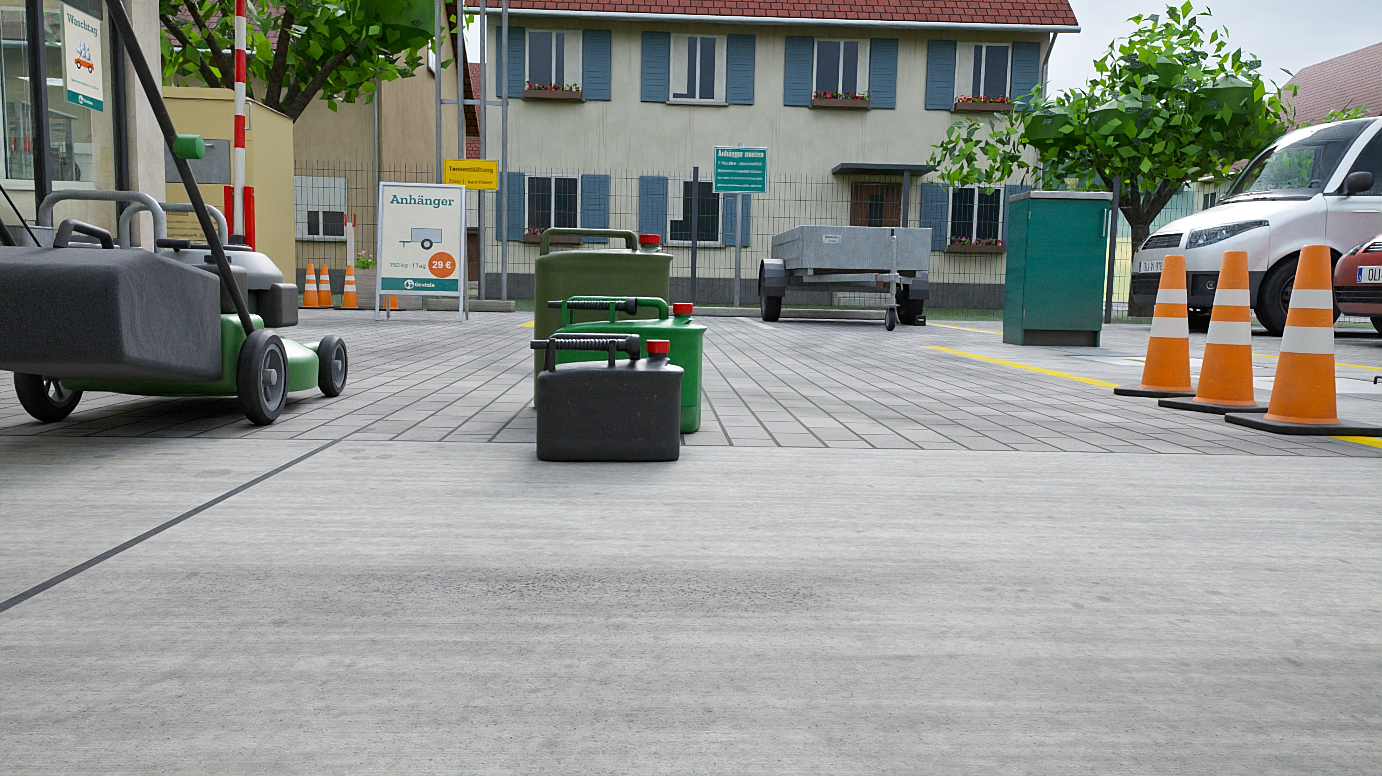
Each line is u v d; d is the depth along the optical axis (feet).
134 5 23.879
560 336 6.322
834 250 29.285
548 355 6.321
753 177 37.032
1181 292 11.019
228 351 7.296
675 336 7.379
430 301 36.163
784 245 32.732
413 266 26.700
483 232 36.401
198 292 6.823
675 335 7.377
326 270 36.283
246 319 7.323
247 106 32.693
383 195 26.867
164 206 22.686
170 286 6.428
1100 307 21.083
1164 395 10.850
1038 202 20.830
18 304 5.754
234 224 26.129
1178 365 11.011
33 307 5.760
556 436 6.185
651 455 6.250
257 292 8.336
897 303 33.778
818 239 29.238
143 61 5.792
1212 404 9.689
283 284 8.448
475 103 36.145
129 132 24.027
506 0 35.691
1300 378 8.438
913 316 32.573
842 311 37.034
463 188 27.133
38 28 20.602
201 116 32.672
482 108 35.981
